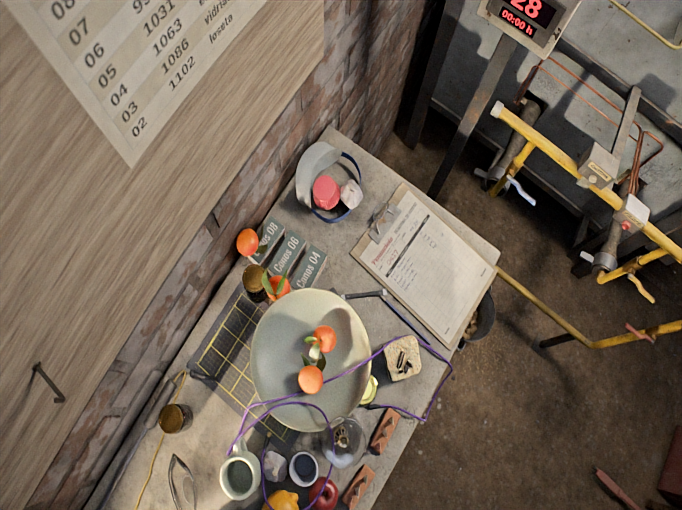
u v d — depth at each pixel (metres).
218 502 0.851
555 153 0.938
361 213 1.030
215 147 0.613
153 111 0.447
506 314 1.835
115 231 0.490
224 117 0.593
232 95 0.581
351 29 0.911
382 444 0.876
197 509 0.845
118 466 0.864
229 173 0.698
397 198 1.037
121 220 0.491
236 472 0.864
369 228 1.016
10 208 0.327
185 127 0.519
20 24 0.259
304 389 0.858
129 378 0.774
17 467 0.507
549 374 1.762
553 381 1.753
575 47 1.067
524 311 1.838
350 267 0.994
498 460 1.666
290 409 0.864
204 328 0.952
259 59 0.595
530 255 1.910
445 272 0.987
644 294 0.997
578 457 1.662
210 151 0.606
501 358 1.782
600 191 0.917
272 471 0.810
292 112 0.861
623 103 1.093
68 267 0.438
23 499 0.556
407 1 1.169
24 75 0.282
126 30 0.352
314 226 1.020
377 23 1.041
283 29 0.608
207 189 0.656
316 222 1.023
